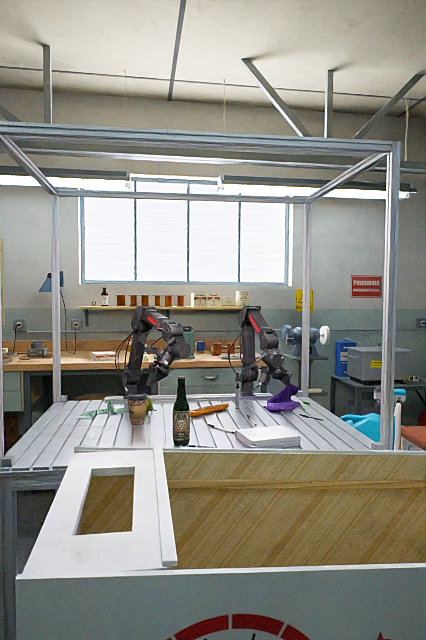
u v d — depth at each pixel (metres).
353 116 3.993
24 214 3.618
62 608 0.635
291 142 1.395
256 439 1.508
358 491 1.285
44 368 3.038
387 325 1.467
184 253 3.936
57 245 2.121
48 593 0.631
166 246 3.909
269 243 4.048
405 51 2.973
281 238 4.062
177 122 3.762
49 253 3.663
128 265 3.869
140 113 3.713
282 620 0.687
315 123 3.943
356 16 2.605
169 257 3.918
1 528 1.360
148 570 0.670
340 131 3.982
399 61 3.100
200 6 2.522
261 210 4.020
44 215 3.641
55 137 1.335
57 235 2.119
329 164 3.197
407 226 4.128
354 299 4.088
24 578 0.626
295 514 1.259
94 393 3.423
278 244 4.061
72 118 3.634
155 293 3.811
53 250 2.120
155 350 1.834
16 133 1.303
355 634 0.707
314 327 3.647
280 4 2.501
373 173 4.050
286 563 1.263
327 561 1.282
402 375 3.617
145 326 2.068
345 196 3.698
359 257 4.073
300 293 4.004
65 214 3.666
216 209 3.958
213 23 2.679
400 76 3.311
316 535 1.272
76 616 0.638
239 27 2.718
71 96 3.624
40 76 3.345
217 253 3.981
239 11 2.565
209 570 0.672
